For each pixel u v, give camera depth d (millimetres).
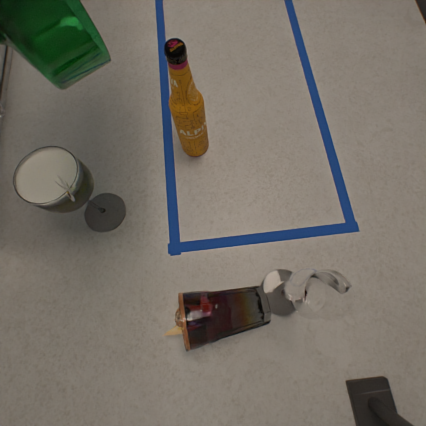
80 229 477
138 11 638
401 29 608
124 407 394
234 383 401
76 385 403
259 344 416
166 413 390
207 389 399
